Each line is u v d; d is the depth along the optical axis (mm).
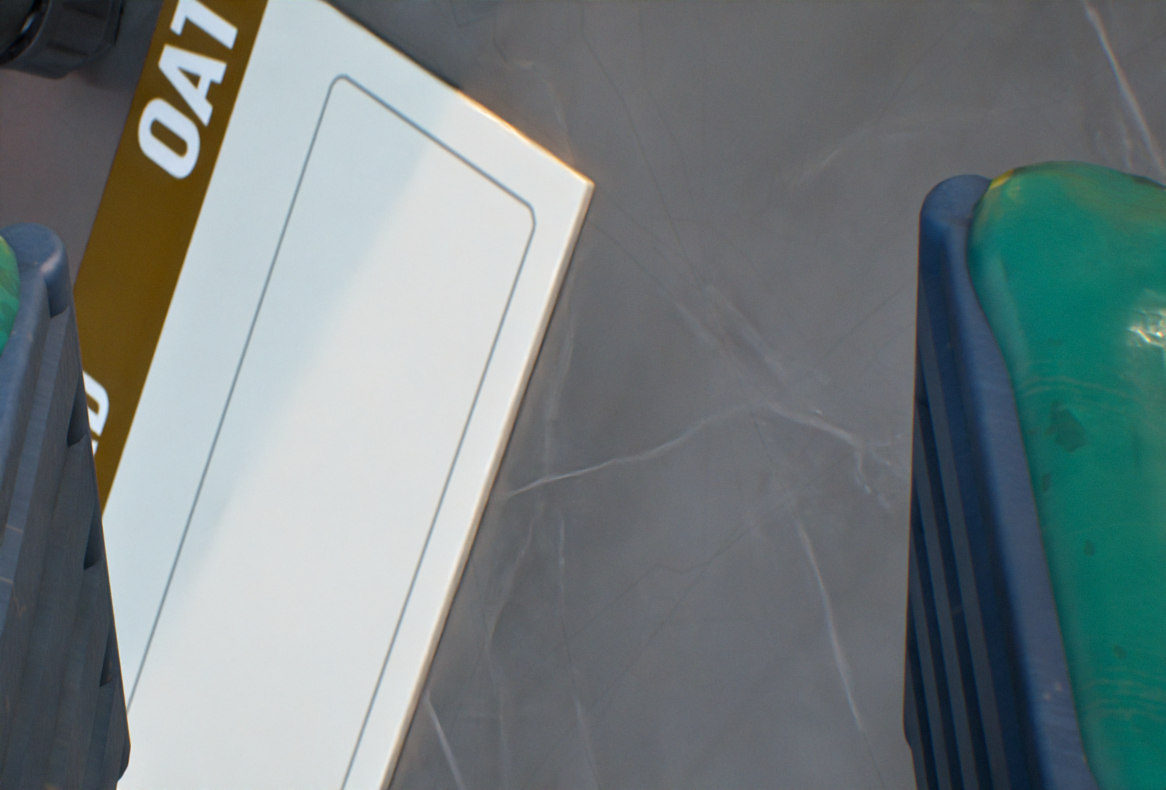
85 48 391
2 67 386
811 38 336
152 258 389
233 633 377
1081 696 106
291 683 372
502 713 355
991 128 322
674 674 342
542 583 353
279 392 375
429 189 363
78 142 401
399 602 362
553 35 357
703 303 342
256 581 376
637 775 344
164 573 385
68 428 131
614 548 347
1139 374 117
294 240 375
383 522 365
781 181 337
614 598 347
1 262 129
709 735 339
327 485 370
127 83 396
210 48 385
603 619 348
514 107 359
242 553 377
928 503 128
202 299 384
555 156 355
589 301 351
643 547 345
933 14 327
